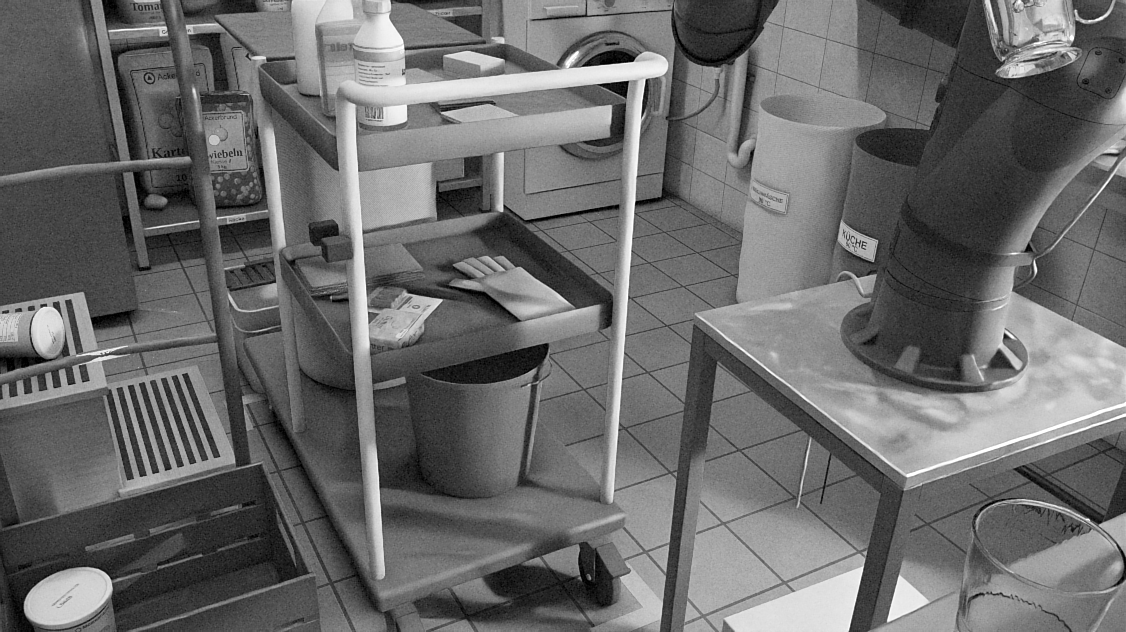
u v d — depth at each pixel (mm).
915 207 1053
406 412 2066
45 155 2486
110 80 2814
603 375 2612
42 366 1377
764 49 3220
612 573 1761
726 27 1127
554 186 3523
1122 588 652
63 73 2427
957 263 1025
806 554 2004
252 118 3143
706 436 1275
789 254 2775
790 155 2660
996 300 1054
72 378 1661
